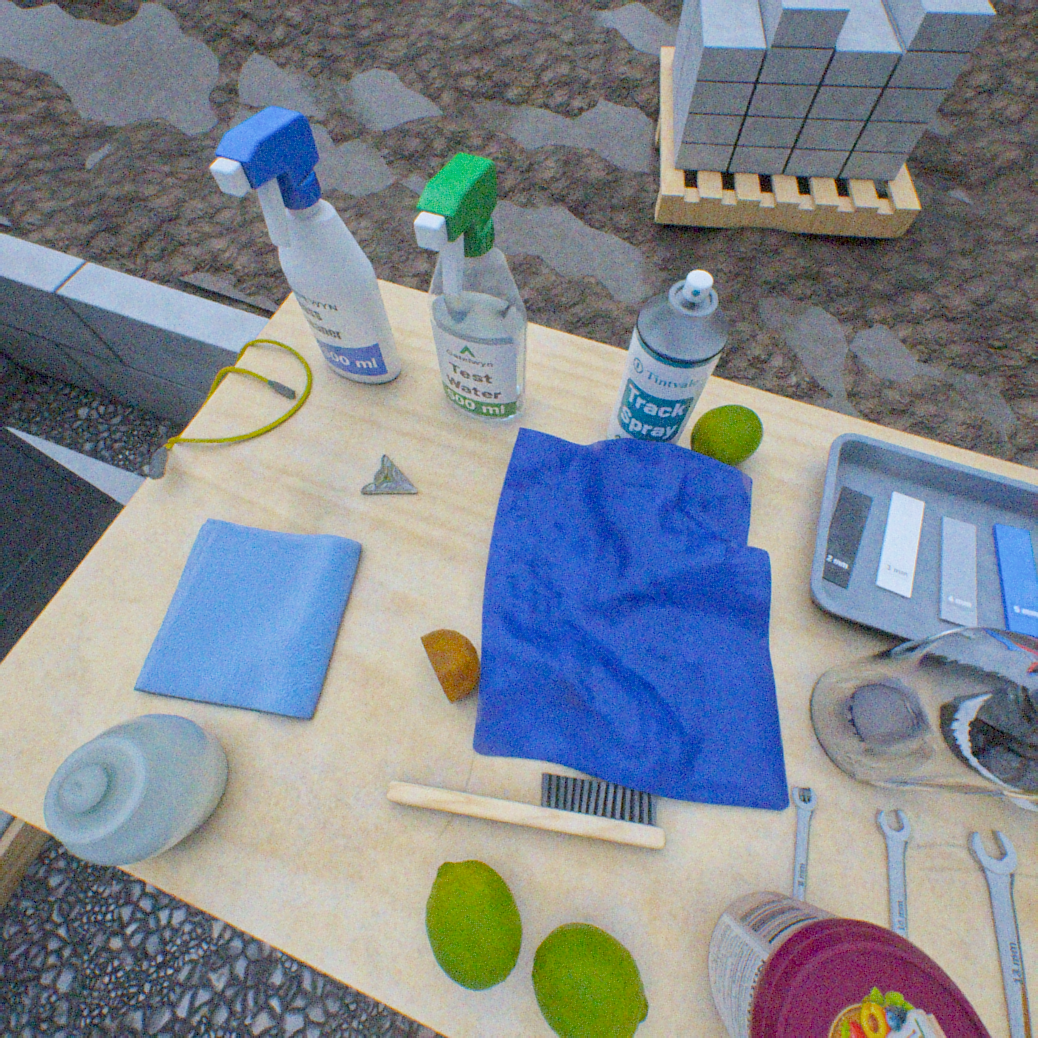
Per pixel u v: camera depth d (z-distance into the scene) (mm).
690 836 377
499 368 448
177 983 954
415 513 484
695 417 531
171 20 2880
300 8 2786
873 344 2028
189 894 361
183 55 2803
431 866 368
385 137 2501
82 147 2536
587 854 372
